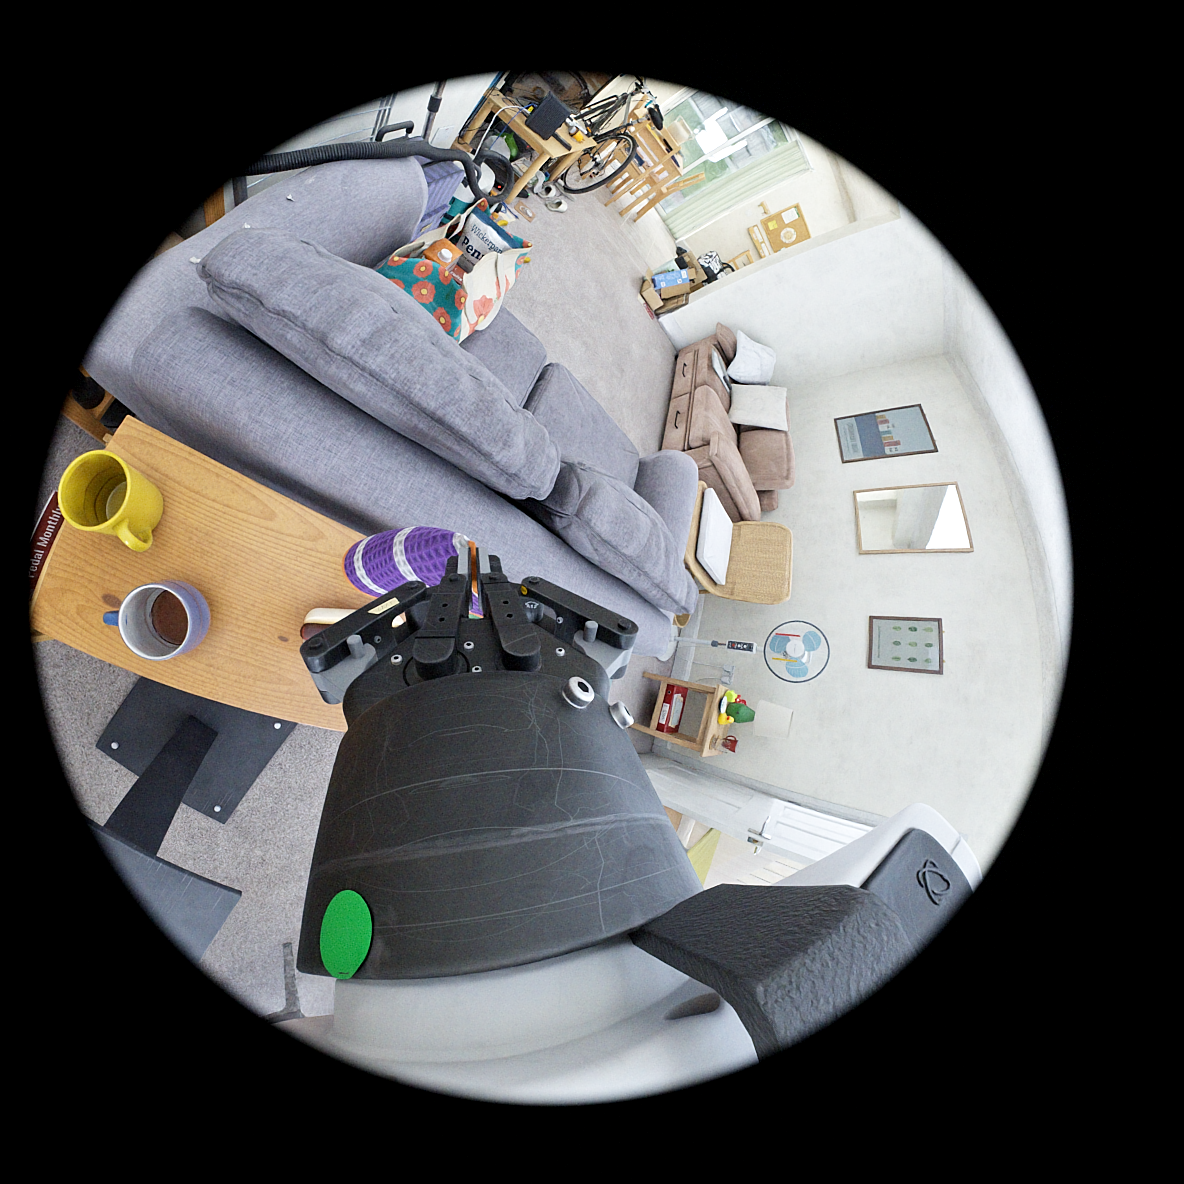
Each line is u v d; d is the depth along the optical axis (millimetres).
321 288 214
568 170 1443
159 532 231
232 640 293
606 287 1831
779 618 1920
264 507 317
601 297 1785
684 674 2271
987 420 1025
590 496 509
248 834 632
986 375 910
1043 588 689
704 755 1552
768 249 2583
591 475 534
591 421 1041
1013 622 810
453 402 345
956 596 1101
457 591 128
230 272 156
